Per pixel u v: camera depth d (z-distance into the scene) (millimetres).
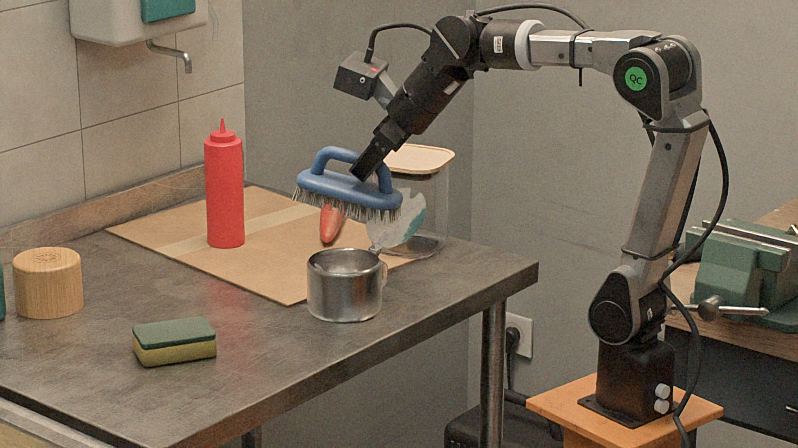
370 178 3005
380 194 2001
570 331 3217
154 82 2506
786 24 2752
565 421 1881
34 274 2119
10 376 1973
